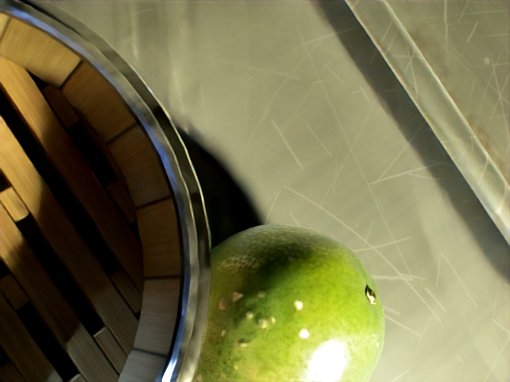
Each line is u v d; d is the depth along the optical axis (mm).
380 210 289
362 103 291
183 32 271
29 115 225
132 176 226
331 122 286
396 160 294
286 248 226
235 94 275
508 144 310
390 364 285
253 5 280
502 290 304
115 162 232
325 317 217
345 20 292
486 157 281
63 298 224
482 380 298
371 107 292
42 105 227
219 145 271
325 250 228
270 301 216
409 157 296
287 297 217
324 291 219
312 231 236
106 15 262
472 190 304
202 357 223
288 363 215
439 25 304
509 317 304
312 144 283
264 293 217
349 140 288
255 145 276
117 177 234
